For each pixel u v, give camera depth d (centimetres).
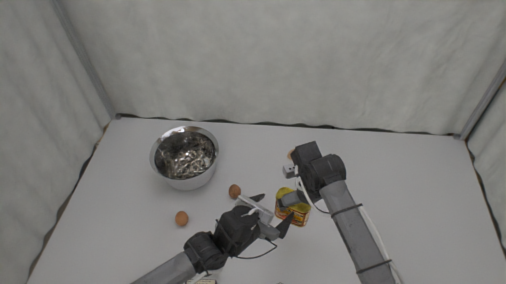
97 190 127.5
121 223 118.6
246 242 76.4
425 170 128.3
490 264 105.8
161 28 116.5
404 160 131.5
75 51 123.9
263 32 114.1
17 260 104.5
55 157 117.3
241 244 74.4
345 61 118.7
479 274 104.0
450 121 133.4
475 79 118.0
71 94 124.4
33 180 110.1
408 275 104.5
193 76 130.2
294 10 106.1
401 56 115.3
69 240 115.3
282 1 104.6
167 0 107.5
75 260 110.9
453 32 105.7
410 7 102.2
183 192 125.7
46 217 115.1
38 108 109.6
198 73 129.6
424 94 124.8
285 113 140.4
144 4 109.7
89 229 117.6
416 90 123.4
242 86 130.8
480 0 98.0
